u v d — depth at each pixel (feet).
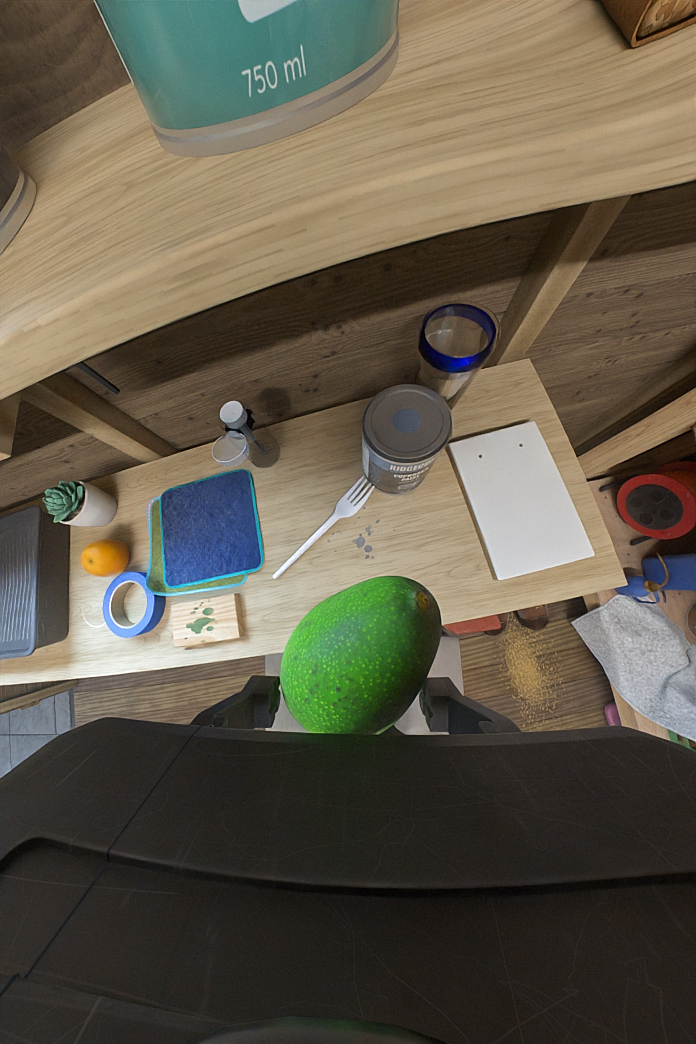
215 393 1.340
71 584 1.501
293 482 1.377
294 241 0.234
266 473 1.415
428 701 0.349
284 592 1.271
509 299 1.089
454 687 0.355
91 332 0.272
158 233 0.238
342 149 0.219
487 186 0.210
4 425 0.785
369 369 1.379
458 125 0.201
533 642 3.498
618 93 0.180
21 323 0.251
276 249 0.238
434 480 1.253
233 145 0.243
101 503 1.415
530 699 3.366
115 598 1.361
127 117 0.333
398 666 0.297
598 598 2.803
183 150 0.259
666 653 2.464
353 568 1.238
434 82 0.223
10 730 4.646
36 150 0.379
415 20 0.258
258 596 1.289
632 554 2.813
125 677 4.427
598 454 2.419
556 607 3.532
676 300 1.171
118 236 0.251
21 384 0.308
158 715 4.195
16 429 1.239
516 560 1.069
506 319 1.154
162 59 0.194
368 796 0.181
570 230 0.742
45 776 0.187
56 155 0.352
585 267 0.973
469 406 1.296
